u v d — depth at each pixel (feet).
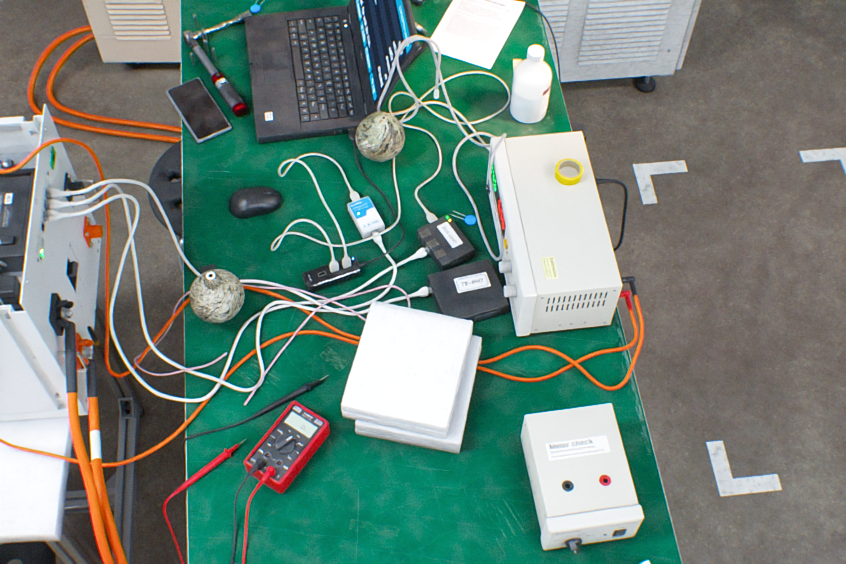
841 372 9.071
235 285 6.228
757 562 8.208
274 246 6.746
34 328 5.255
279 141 7.186
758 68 10.879
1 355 5.444
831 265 9.637
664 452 8.681
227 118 7.287
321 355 6.345
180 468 8.576
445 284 6.494
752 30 11.158
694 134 10.418
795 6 11.350
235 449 6.029
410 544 5.751
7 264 5.375
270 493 5.894
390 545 5.747
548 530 5.469
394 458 6.009
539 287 6.037
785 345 9.205
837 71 10.869
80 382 5.993
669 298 9.443
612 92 10.691
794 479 8.565
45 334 5.398
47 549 6.688
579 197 6.366
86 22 11.143
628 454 6.031
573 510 5.525
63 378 5.708
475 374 6.287
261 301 6.535
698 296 9.456
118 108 10.534
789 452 8.687
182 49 7.617
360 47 7.431
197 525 5.795
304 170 7.060
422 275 6.642
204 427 6.097
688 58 10.941
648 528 5.806
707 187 10.083
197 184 6.994
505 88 7.447
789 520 8.385
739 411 8.876
